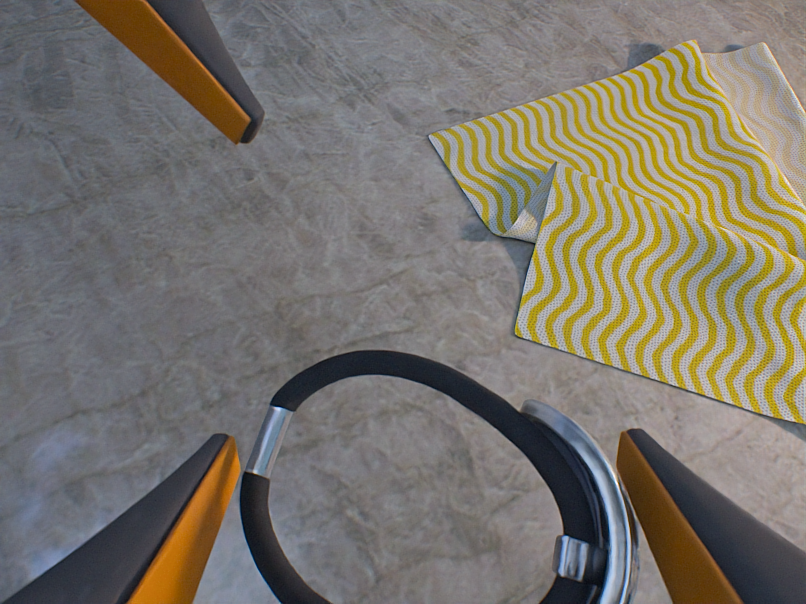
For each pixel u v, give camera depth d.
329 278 0.343
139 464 0.285
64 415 0.292
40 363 0.303
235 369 0.312
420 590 0.272
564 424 0.102
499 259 0.361
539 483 0.301
